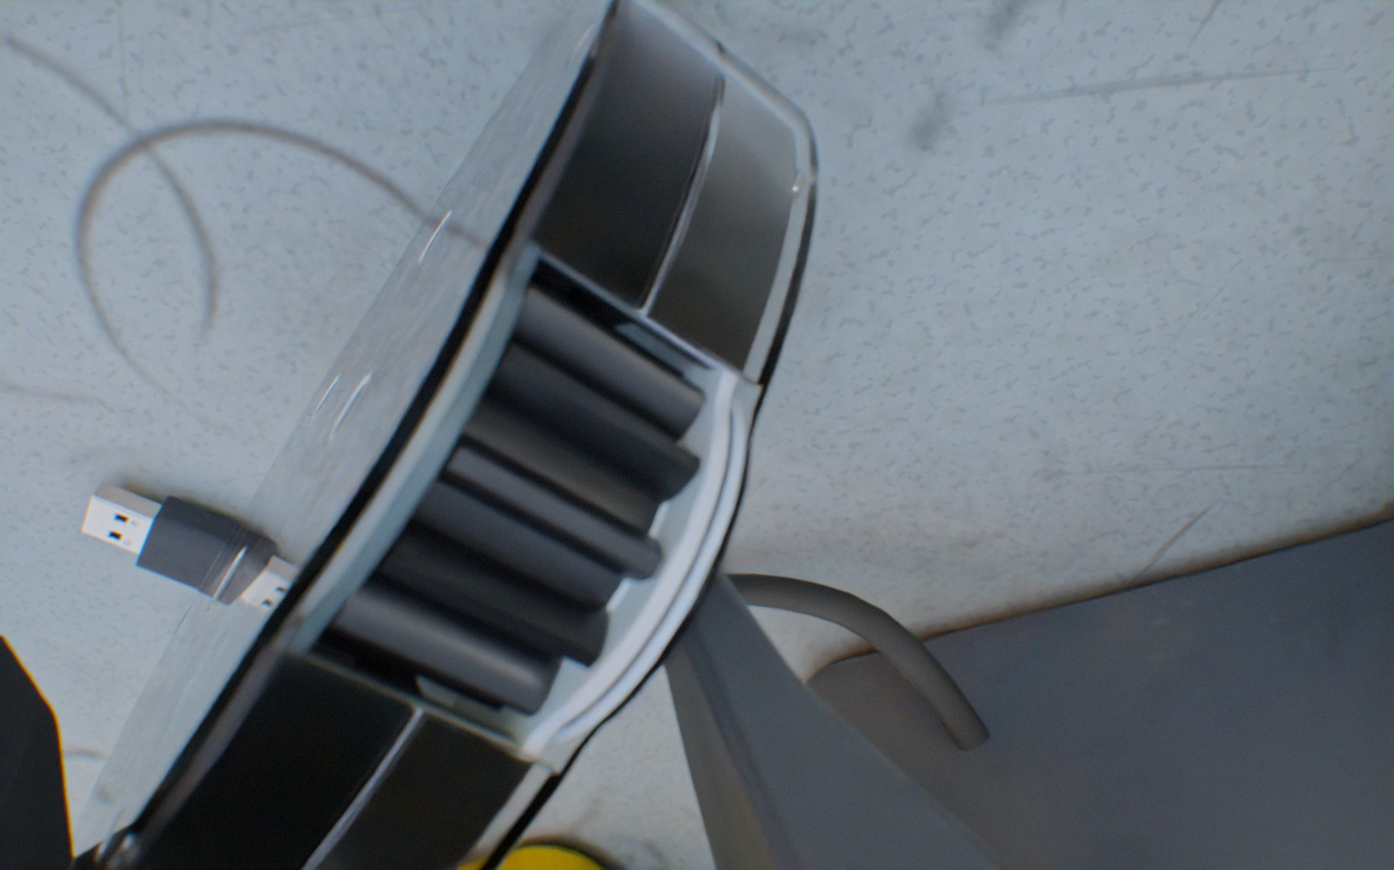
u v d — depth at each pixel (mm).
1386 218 146
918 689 184
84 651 235
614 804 267
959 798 179
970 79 136
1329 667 164
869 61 135
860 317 162
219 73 142
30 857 81
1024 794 174
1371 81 133
